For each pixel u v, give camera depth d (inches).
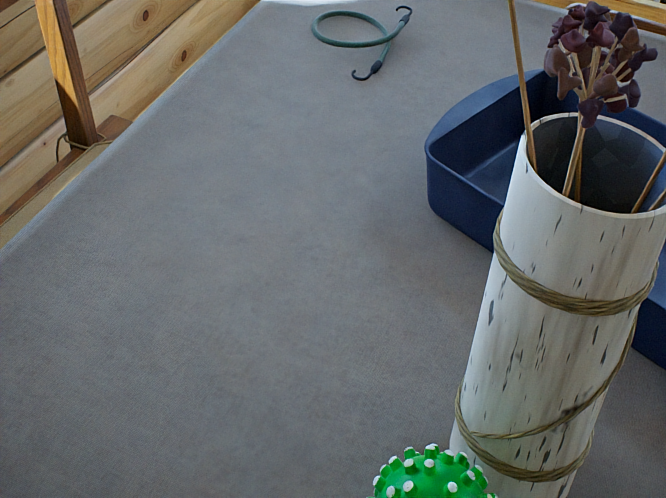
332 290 32.43
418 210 36.44
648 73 46.99
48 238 32.92
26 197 53.80
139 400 27.91
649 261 20.37
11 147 73.84
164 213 34.90
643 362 31.02
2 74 70.74
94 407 27.56
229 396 28.33
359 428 27.82
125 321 30.40
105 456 26.25
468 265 34.12
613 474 27.32
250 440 27.12
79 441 26.57
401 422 28.14
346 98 42.53
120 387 28.23
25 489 25.20
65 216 33.90
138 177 36.40
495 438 24.15
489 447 24.68
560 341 21.45
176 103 40.47
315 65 44.65
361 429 27.80
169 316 30.75
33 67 74.16
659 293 33.62
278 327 30.80
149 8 88.72
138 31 87.94
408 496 22.11
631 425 28.84
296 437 27.35
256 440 27.14
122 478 25.74
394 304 32.15
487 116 37.91
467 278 33.55
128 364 28.97
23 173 76.34
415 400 28.86
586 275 20.13
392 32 46.50
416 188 37.57
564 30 16.51
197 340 30.02
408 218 35.98
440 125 36.08
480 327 23.87
